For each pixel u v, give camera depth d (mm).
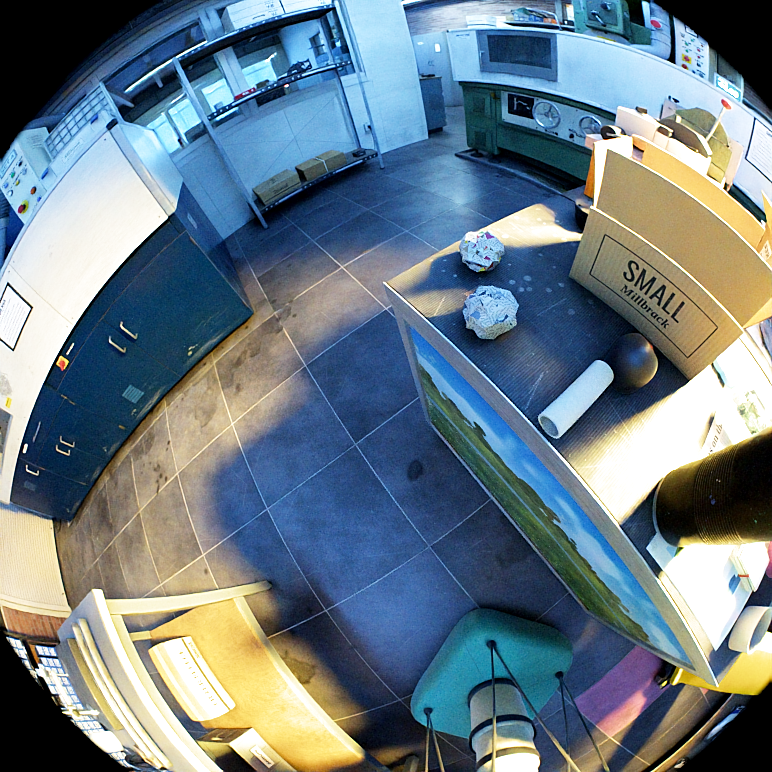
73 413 919
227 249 1963
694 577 168
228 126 1388
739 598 112
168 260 943
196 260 1051
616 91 635
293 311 1541
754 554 120
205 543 1054
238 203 2086
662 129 212
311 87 1482
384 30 1127
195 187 1667
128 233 685
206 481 1191
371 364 1293
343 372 1302
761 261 87
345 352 1347
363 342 1353
